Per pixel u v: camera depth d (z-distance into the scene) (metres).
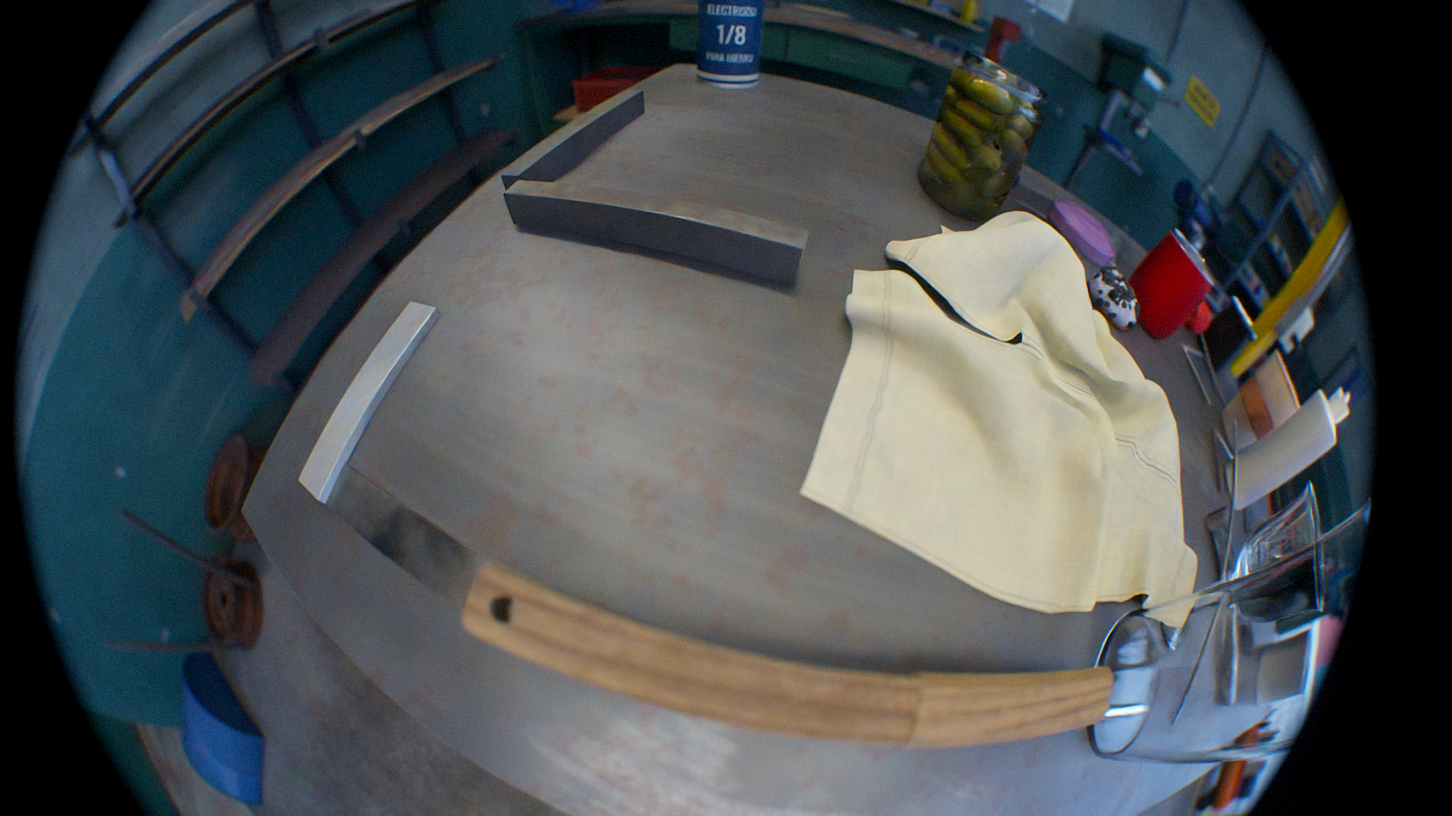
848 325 0.217
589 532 0.161
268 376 0.778
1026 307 0.220
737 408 0.190
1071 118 1.063
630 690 0.099
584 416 0.187
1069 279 0.191
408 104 0.858
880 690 0.097
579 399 0.191
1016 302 0.226
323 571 0.140
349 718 0.637
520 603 0.111
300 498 0.157
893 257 0.237
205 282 0.457
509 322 0.216
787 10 1.092
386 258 1.366
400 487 0.166
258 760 0.389
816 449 0.180
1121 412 0.178
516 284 0.232
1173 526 0.139
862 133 0.371
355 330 0.218
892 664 0.132
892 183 0.309
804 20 0.989
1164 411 0.149
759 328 0.214
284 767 0.442
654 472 0.174
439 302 0.227
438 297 0.229
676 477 0.173
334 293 0.934
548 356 0.204
